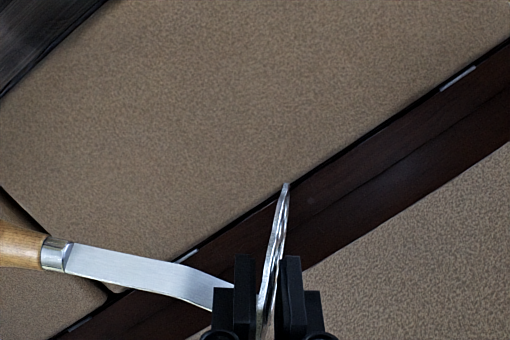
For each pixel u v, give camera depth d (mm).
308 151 902
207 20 818
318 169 976
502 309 565
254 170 918
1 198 967
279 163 912
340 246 902
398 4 799
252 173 921
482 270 620
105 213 960
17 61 1340
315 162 912
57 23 1299
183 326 1018
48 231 983
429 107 917
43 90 868
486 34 812
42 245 262
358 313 701
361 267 759
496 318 562
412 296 664
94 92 868
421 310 639
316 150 901
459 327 586
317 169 979
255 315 208
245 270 227
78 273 261
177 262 1054
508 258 606
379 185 948
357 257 779
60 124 892
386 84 852
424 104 915
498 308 569
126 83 861
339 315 720
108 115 884
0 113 887
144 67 850
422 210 759
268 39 828
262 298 207
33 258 261
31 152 914
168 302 1100
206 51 838
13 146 910
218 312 219
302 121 881
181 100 871
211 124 887
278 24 818
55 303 1049
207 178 926
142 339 1072
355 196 970
